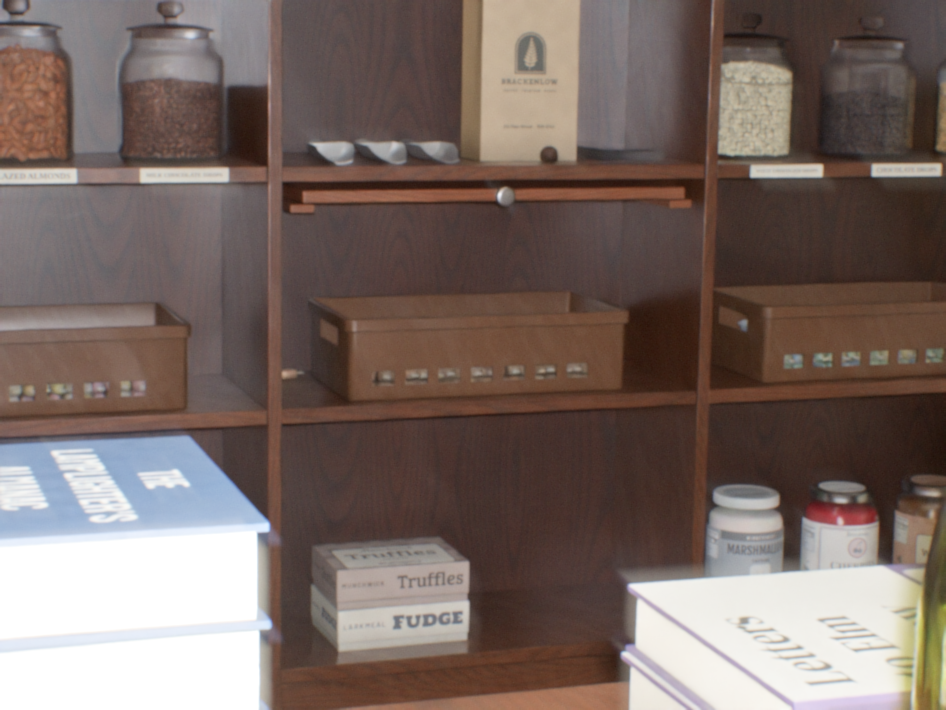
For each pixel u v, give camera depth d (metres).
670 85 3.085
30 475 0.688
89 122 2.977
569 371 3.015
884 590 0.851
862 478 3.505
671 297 3.109
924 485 3.335
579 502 3.336
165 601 0.626
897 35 3.388
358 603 2.976
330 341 2.987
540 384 2.980
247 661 0.646
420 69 3.128
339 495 3.198
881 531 3.535
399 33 3.108
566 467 3.318
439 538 3.148
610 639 3.060
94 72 2.968
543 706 0.872
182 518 0.633
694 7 2.994
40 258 2.986
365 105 3.109
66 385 2.793
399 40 3.110
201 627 0.628
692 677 0.799
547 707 0.870
